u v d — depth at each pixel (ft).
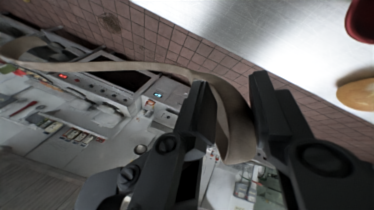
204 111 0.181
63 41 5.250
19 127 5.125
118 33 4.712
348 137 5.618
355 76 0.866
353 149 6.386
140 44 4.843
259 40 0.871
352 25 0.543
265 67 1.047
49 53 7.061
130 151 5.931
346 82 0.926
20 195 3.806
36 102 5.666
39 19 5.633
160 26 3.833
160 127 5.570
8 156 4.364
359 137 5.349
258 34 0.839
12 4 5.335
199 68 4.926
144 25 4.008
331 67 0.867
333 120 4.953
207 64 4.579
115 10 3.872
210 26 0.900
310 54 0.839
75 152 5.283
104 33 4.985
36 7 4.986
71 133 4.890
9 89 5.652
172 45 4.342
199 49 4.103
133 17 3.875
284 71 1.019
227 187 6.500
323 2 0.611
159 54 4.984
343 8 0.606
